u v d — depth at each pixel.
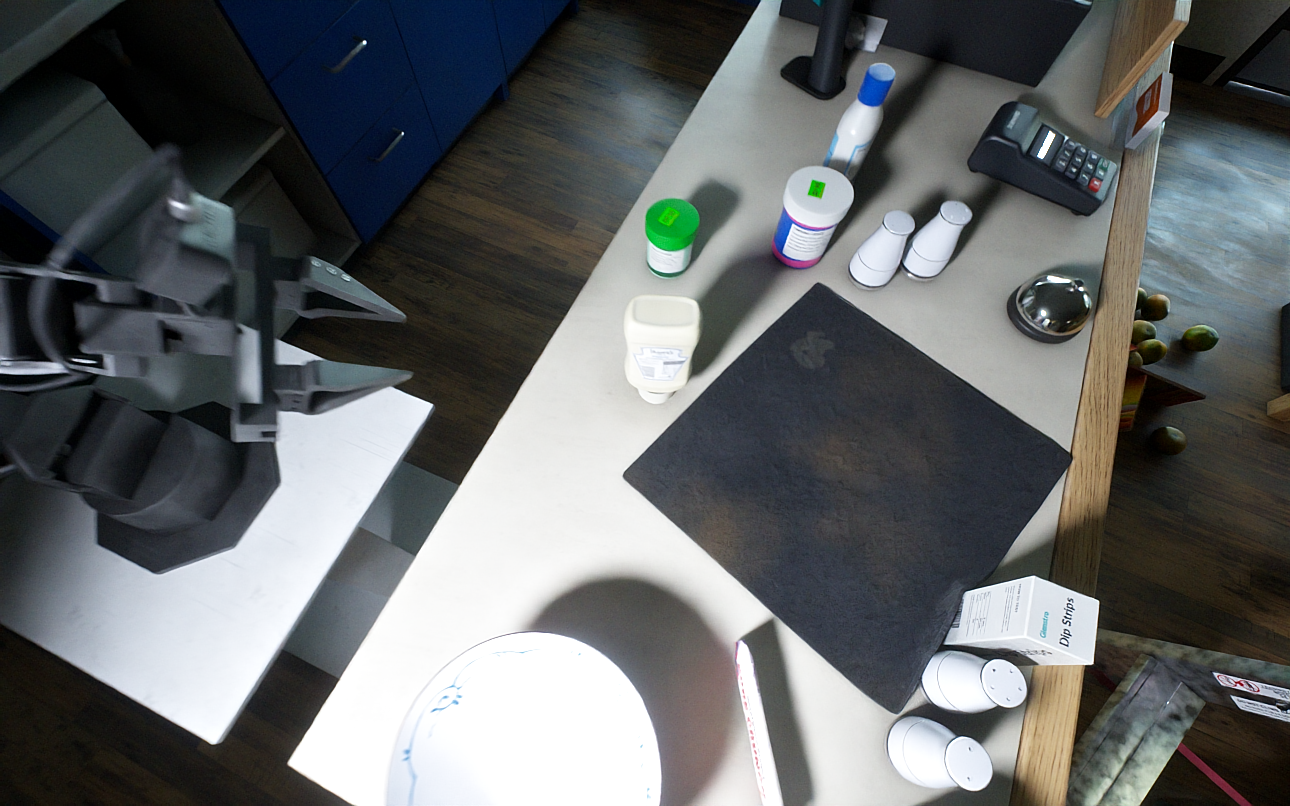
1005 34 0.788
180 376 0.738
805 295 0.675
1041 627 0.416
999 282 0.689
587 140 2.047
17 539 0.653
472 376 1.661
